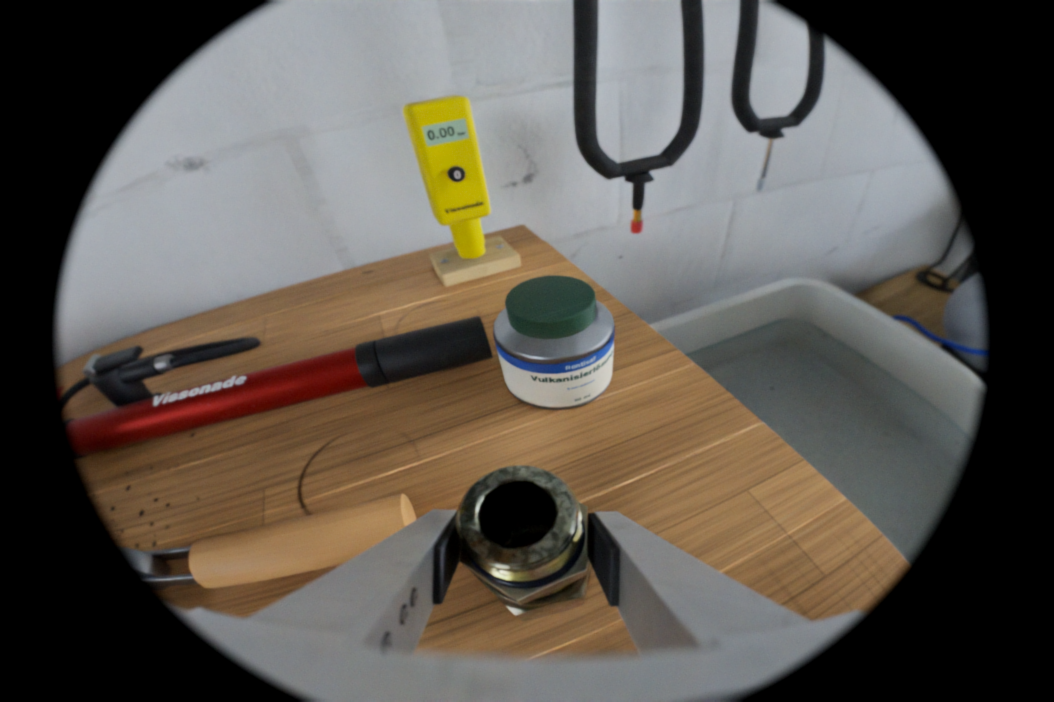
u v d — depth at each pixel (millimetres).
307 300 298
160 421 184
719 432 167
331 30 230
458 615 122
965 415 359
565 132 338
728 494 145
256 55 222
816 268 630
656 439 169
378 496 162
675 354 208
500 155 332
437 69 271
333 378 195
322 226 320
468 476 165
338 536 128
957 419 370
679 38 311
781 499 140
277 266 327
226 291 325
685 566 69
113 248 262
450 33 257
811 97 303
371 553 74
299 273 338
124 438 183
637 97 336
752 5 229
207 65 212
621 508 147
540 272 291
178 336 282
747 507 140
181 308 316
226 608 126
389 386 213
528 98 308
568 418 183
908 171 553
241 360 248
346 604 52
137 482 176
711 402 181
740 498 143
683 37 244
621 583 80
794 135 425
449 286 290
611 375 196
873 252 672
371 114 275
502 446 175
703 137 390
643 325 230
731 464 155
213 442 194
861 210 573
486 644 115
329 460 179
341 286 309
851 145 467
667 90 340
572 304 162
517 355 166
